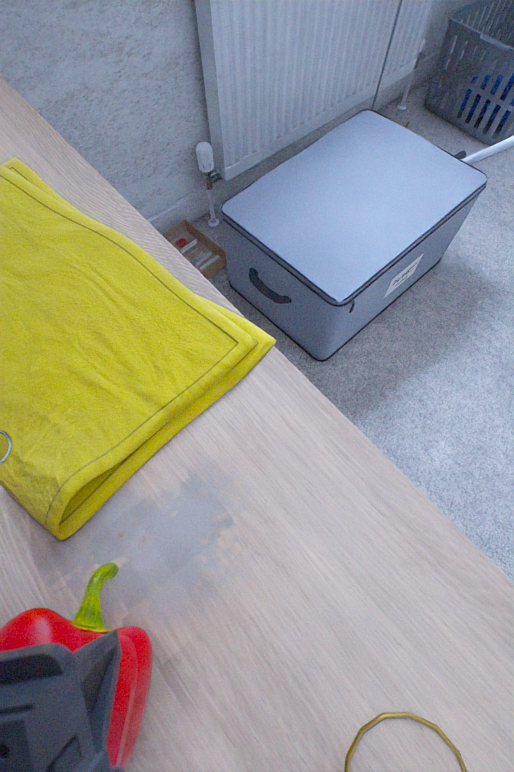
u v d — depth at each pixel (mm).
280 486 256
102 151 1004
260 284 1036
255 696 212
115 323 305
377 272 900
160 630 225
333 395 1096
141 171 1114
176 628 226
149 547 242
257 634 224
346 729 206
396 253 920
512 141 1118
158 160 1124
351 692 212
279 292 1032
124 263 327
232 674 216
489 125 1519
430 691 211
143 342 297
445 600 228
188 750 204
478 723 206
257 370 289
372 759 201
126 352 295
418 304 1208
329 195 995
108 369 289
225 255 1244
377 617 226
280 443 267
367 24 1143
